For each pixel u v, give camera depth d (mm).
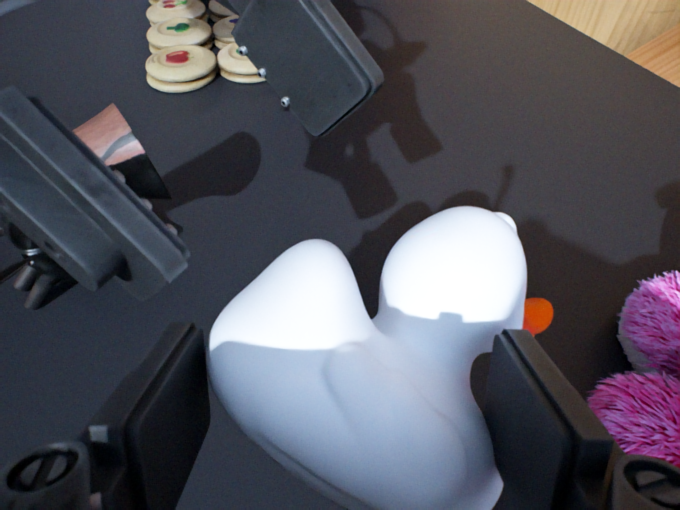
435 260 115
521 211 326
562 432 79
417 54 484
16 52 489
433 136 387
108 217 79
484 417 119
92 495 68
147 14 521
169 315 270
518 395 97
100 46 499
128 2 577
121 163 237
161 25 488
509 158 367
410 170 358
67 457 76
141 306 274
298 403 89
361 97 122
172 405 95
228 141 384
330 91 127
